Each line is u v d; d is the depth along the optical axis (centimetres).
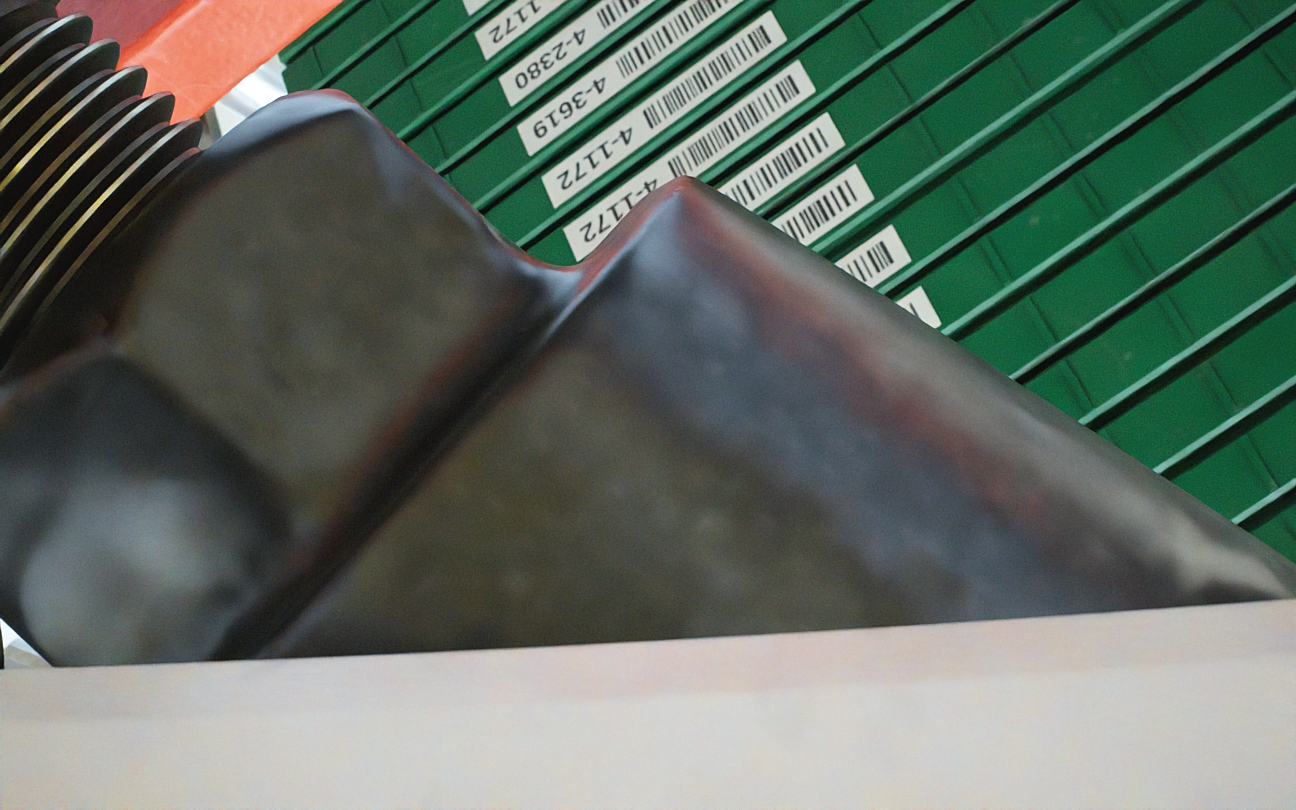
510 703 5.3
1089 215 71.7
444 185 9.9
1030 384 70.5
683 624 8.5
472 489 8.5
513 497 8.5
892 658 5.4
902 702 5.1
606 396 8.8
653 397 8.8
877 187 76.7
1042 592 9.0
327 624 8.5
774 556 8.6
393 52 93.7
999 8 77.0
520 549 8.5
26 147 9.8
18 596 9.8
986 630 5.6
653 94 84.6
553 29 89.5
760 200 79.6
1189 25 72.4
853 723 5.0
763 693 5.2
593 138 85.5
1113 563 9.3
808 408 9.1
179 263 9.2
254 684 5.6
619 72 85.8
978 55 76.8
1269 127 69.9
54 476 9.4
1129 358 68.8
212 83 36.5
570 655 5.7
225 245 9.3
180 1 35.2
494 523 8.5
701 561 8.6
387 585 8.4
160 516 9.3
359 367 9.4
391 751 5.1
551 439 8.6
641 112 84.6
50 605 9.7
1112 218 71.3
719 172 81.5
